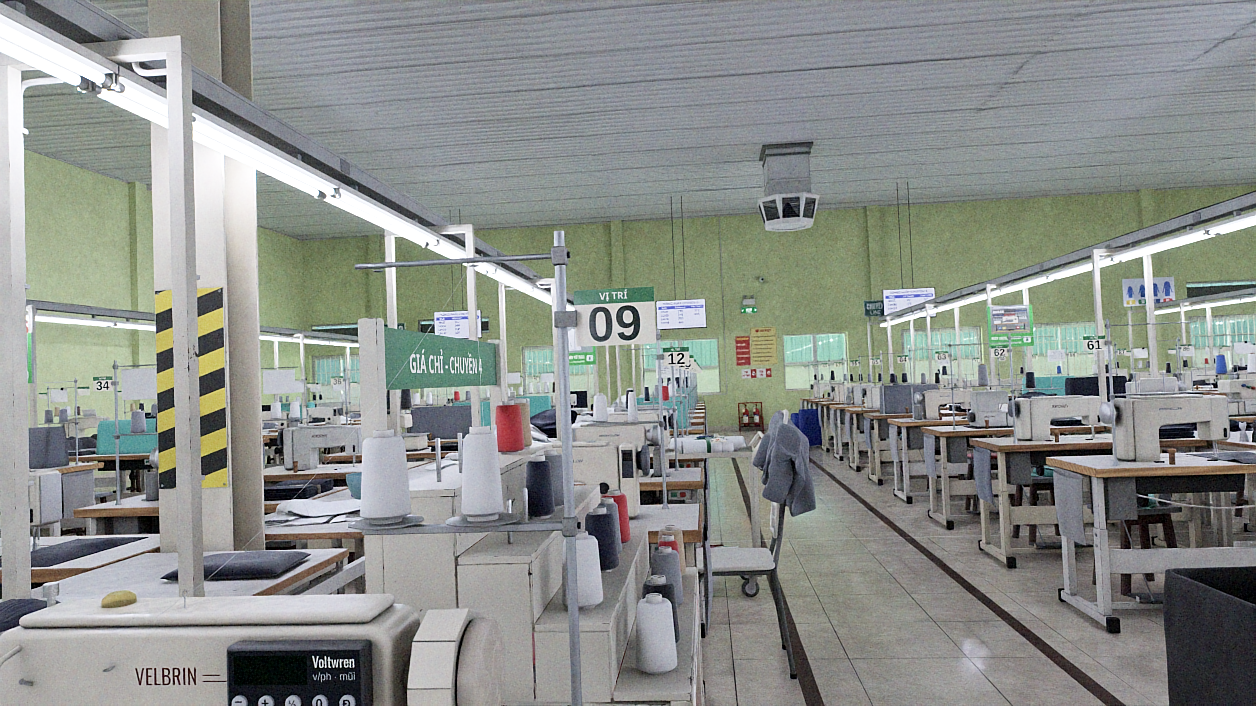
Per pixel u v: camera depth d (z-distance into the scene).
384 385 1.214
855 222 17.395
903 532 6.031
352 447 5.077
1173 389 3.934
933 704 2.945
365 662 0.763
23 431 1.989
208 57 2.657
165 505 2.628
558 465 1.580
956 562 5.048
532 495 1.462
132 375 3.801
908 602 4.233
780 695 3.084
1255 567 2.493
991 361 8.810
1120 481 3.747
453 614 0.812
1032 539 5.457
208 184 2.645
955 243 17.188
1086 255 6.834
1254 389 6.422
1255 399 6.379
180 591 1.911
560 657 1.153
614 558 1.453
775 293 17.513
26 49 1.841
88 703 0.807
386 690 0.780
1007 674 3.201
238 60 2.847
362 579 4.017
